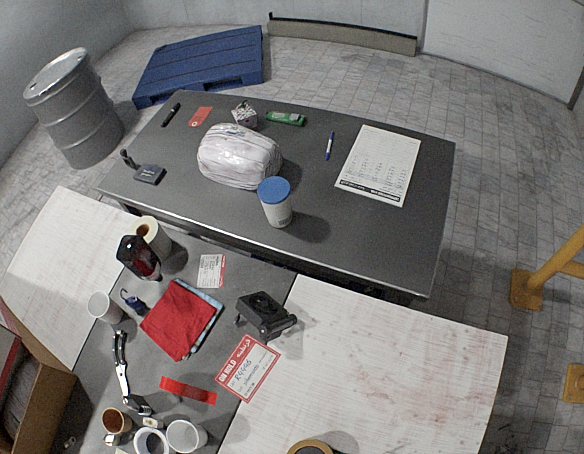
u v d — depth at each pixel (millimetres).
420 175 1037
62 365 769
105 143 2422
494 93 2536
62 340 840
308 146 1136
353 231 954
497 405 1337
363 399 721
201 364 795
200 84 2671
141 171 1134
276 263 1614
